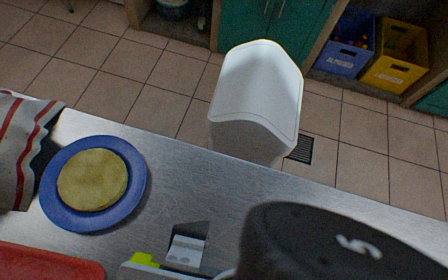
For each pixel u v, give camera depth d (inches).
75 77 65.61
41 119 20.04
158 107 64.11
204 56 73.15
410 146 66.63
